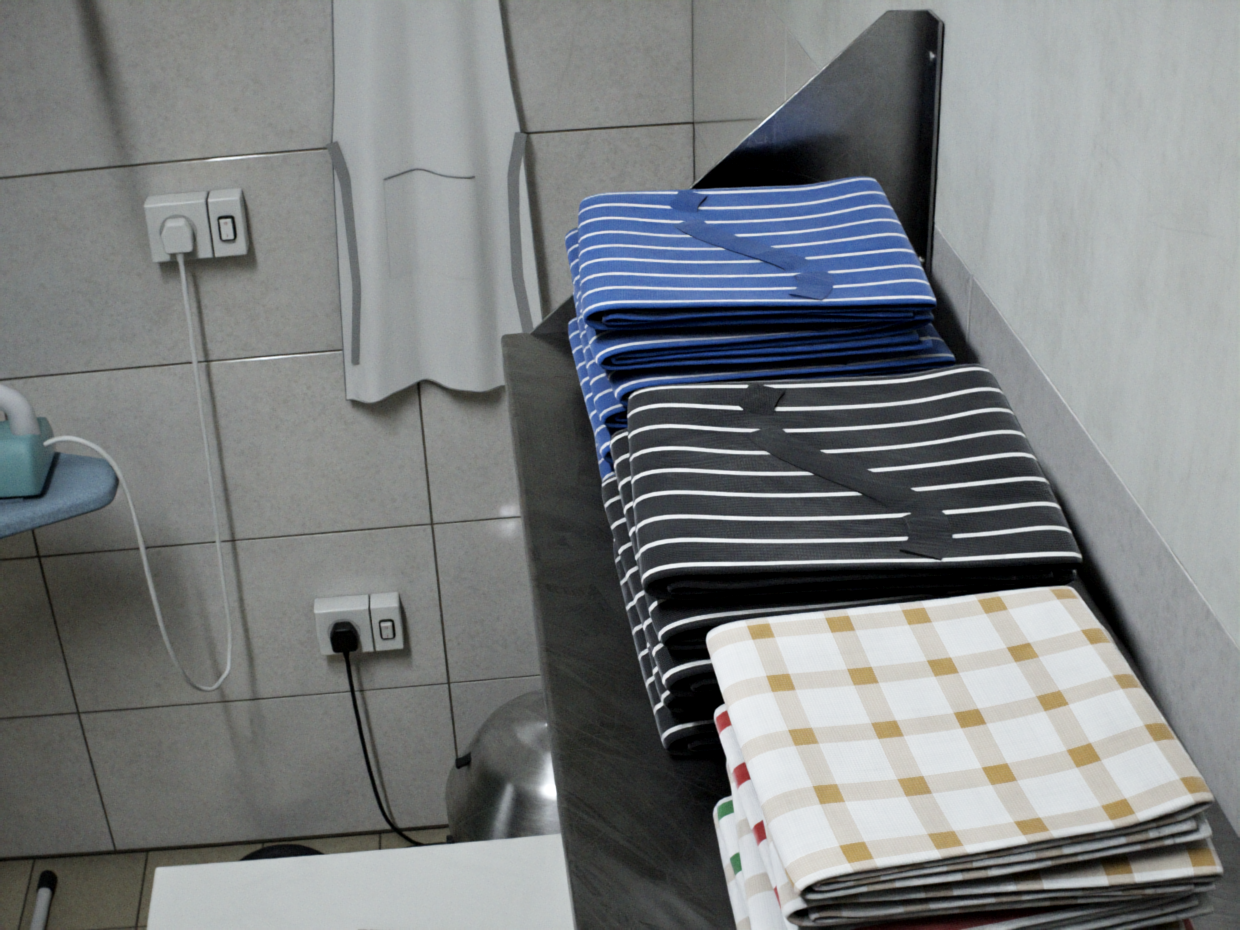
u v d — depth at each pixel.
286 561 2.521
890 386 0.905
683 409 0.884
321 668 2.627
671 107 2.243
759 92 1.762
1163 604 0.808
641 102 2.234
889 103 1.131
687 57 2.210
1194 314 0.743
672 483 0.820
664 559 0.761
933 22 1.089
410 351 2.344
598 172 2.276
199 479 2.432
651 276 0.987
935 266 1.160
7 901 2.662
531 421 1.074
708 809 0.755
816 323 0.975
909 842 0.576
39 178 2.173
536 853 1.472
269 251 2.271
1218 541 0.738
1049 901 0.582
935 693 0.653
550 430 1.063
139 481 2.420
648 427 0.870
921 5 1.130
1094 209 0.854
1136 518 0.835
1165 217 0.765
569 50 2.185
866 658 0.672
